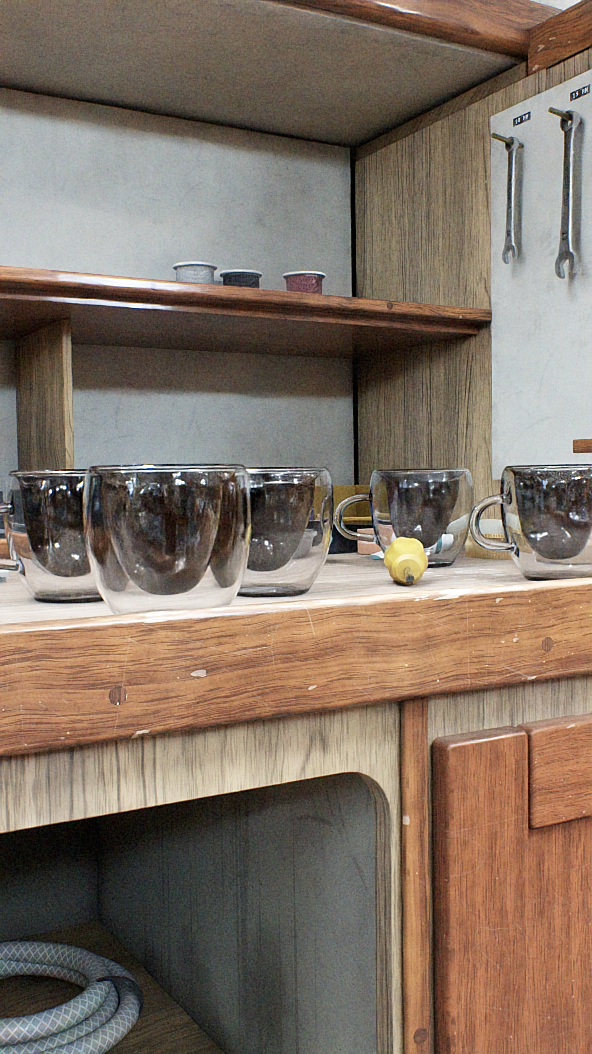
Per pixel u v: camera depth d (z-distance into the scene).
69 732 0.475
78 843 1.071
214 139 1.393
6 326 1.157
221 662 0.512
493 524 1.157
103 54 1.172
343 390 1.507
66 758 0.495
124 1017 0.849
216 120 1.390
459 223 1.300
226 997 0.822
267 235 1.437
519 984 0.621
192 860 0.870
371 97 1.315
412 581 0.787
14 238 1.266
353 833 0.652
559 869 0.642
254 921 0.775
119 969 0.932
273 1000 0.753
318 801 0.687
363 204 1.481
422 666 0.573
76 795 0.499
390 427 1.444
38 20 1.084
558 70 1.145
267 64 1.206
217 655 0.511
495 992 0.612
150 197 1.351
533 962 0.634
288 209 1.452
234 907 0.803
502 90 1.223
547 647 0.618
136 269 1.345
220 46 1.155
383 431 1.459
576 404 1.127
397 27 1.116
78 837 1.070
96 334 1.228
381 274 1.449
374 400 1.475
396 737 0.591
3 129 1.255
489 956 0.609
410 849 0.591
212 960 0.842
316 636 0.539
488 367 1.263
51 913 1.059
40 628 0.469
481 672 0.594
